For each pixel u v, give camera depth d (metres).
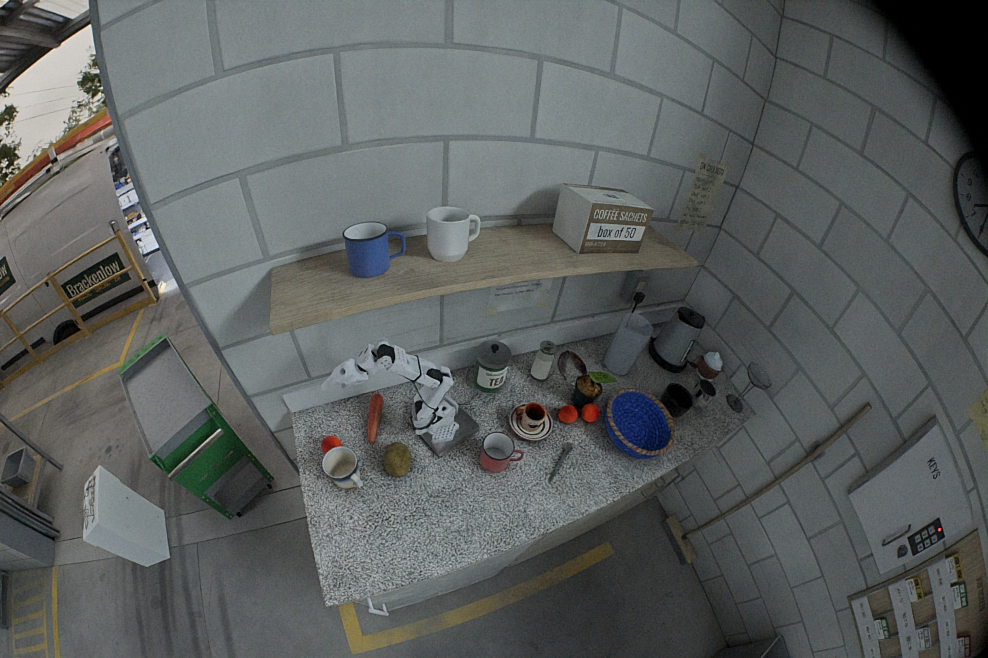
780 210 0.641
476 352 0.976
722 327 1.096
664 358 1.117
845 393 0.585
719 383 1.100
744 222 0.814
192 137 0.372
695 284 1.167
